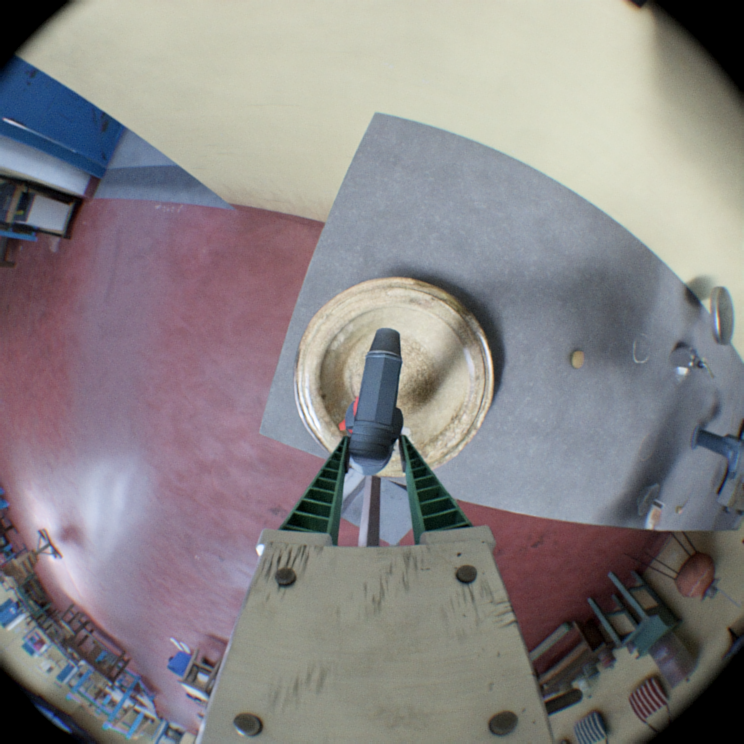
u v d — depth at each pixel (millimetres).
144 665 2074
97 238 1205
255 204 1004
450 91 252
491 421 389
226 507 1339
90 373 1315
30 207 763
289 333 392
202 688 1210
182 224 1167
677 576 708
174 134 475
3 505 1765
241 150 560
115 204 1171
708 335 331
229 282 1190
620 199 281
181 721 3225
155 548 1454
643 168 193
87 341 1291
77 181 973
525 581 1299
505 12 97
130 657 2102
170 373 1265
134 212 1172
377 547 79
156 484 1365
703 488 372
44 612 2004
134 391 1297
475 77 210
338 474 148
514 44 135
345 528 1303
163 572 1489
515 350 375
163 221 1170
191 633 1611
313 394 347
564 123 215
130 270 1214
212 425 1280
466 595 58
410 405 385
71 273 1247
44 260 1257
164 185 1142
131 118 368
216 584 1445
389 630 51
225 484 1319
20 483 1671
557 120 217
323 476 154
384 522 1014
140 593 1592
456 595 59
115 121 966
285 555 75
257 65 253
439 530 102
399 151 349
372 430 168
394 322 361
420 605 57
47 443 1463
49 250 1243
